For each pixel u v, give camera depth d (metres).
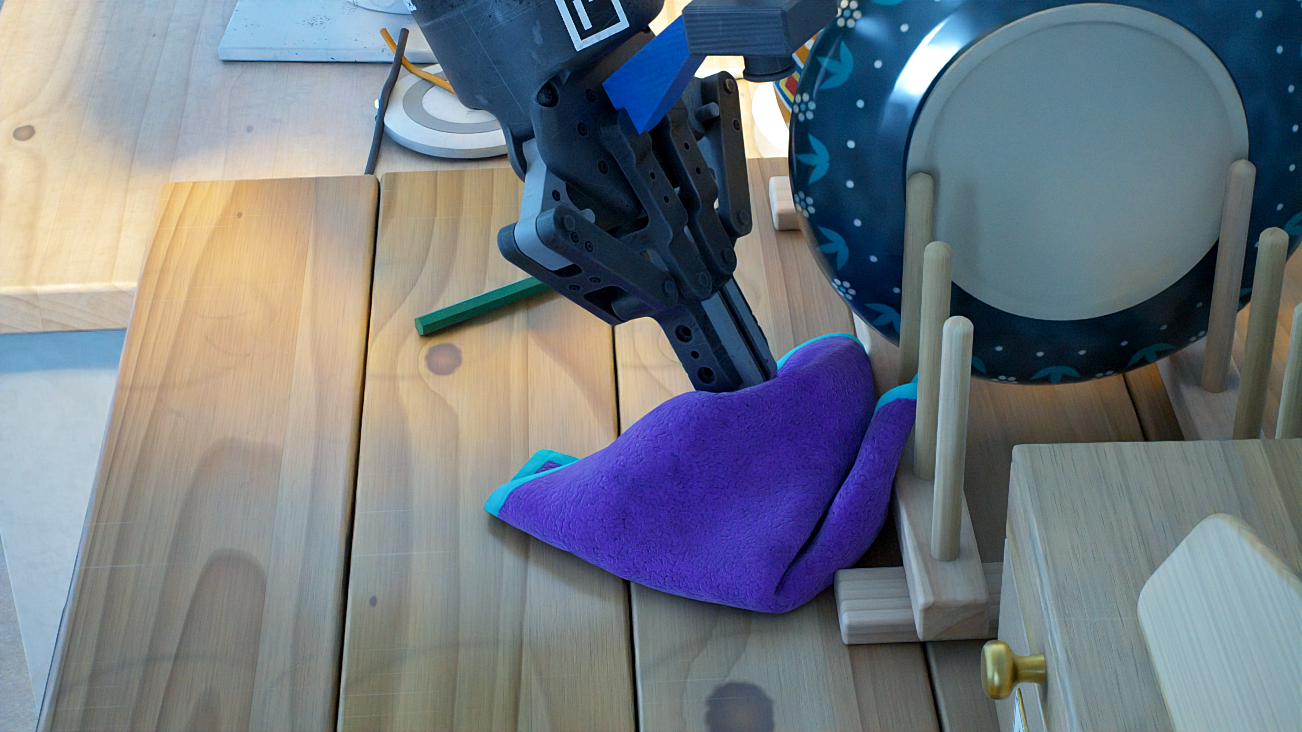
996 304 0.852
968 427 0.900
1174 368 0.884
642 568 0.824
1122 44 0.813
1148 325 0.867
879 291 0.860
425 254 1.001
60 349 1.241
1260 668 0.493
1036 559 0.689
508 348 0.946
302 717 0.782
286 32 1.403
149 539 0.856
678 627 0.814
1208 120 0.827
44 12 1.447
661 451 0.830
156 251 1.006
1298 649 0.485
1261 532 0.695
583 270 0.801
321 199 1.037
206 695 0.791
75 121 1.342
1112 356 0.876
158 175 1.294
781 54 0.768
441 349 0.946
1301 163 0.844
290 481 0.881
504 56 0.794
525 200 0.800
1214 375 0.866
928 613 0.784
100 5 1.454
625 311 0.824
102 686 0.795
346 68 1.386
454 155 1.297
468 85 0.808
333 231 1.016
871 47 0.818
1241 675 0.498
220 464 0.890
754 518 0.826
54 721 0.783
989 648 0.676
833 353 0.855
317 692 0.791
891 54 0.816
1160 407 0.908
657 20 1.427
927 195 0.820
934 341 0.801
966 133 0.825
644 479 0.830
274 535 0.856
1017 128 0.825
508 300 0.966
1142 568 0.683
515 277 0.986
